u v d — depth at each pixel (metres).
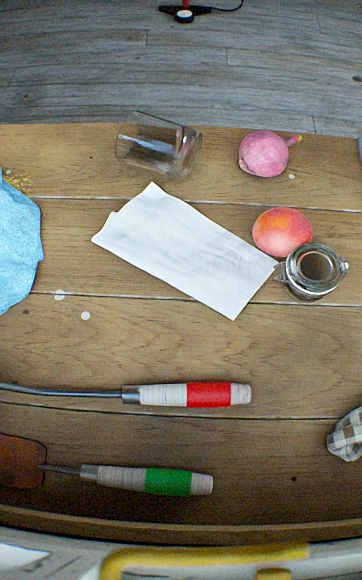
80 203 0.704
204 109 1.945
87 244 0.675
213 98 1.973
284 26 2.227
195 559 0.183
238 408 0.582
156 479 0.517
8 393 0.586
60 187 0.716
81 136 0.758
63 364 0.603
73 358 0.607
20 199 0.701
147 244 0.664
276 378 0.598
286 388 0.592
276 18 2.259
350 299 0.644
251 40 2.160
